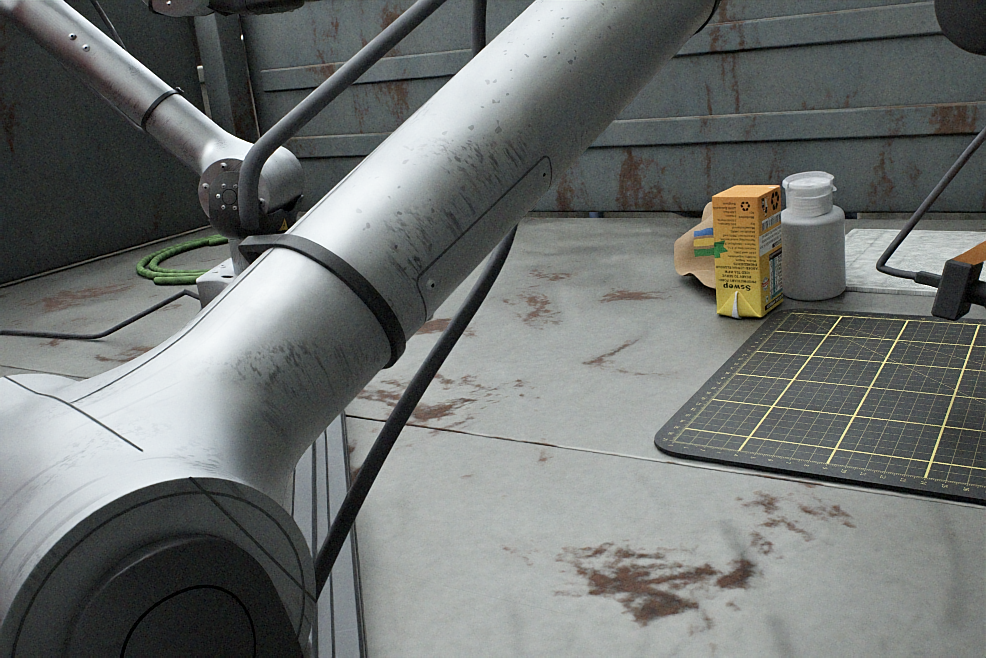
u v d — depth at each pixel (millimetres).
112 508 172
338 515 261
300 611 203
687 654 378
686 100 1180
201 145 840
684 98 1181
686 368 689
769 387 630
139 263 1247
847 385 619
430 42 1341
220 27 1457
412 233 245
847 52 1069
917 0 1018
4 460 200
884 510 469
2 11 826
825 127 1101
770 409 595
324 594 402
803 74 1100
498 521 498
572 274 992
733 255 776
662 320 806
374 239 241
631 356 726
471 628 410
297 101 1499
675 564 442
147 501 176
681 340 751
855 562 428
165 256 1301
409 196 248
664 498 504
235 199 809
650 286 915
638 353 731
